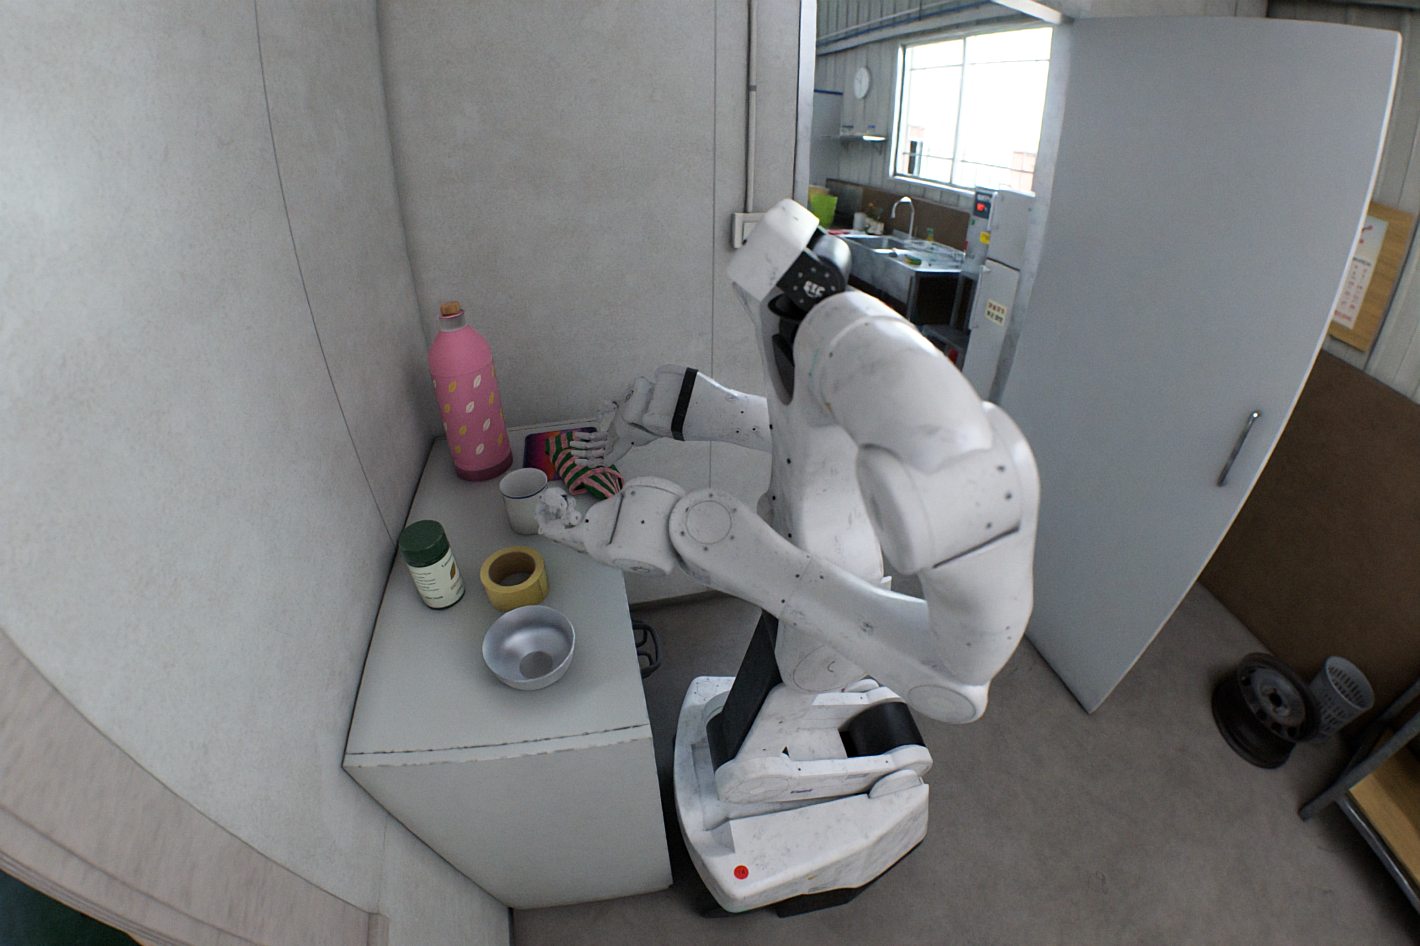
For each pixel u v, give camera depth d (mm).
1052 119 1303
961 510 303
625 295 1294
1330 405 1203
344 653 632
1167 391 1103
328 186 685
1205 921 776
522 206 1119
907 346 346
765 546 531
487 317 1240
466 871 807
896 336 359
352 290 793
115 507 277
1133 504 1252
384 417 917
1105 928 861
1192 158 876
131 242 293
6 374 178
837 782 947
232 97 408
